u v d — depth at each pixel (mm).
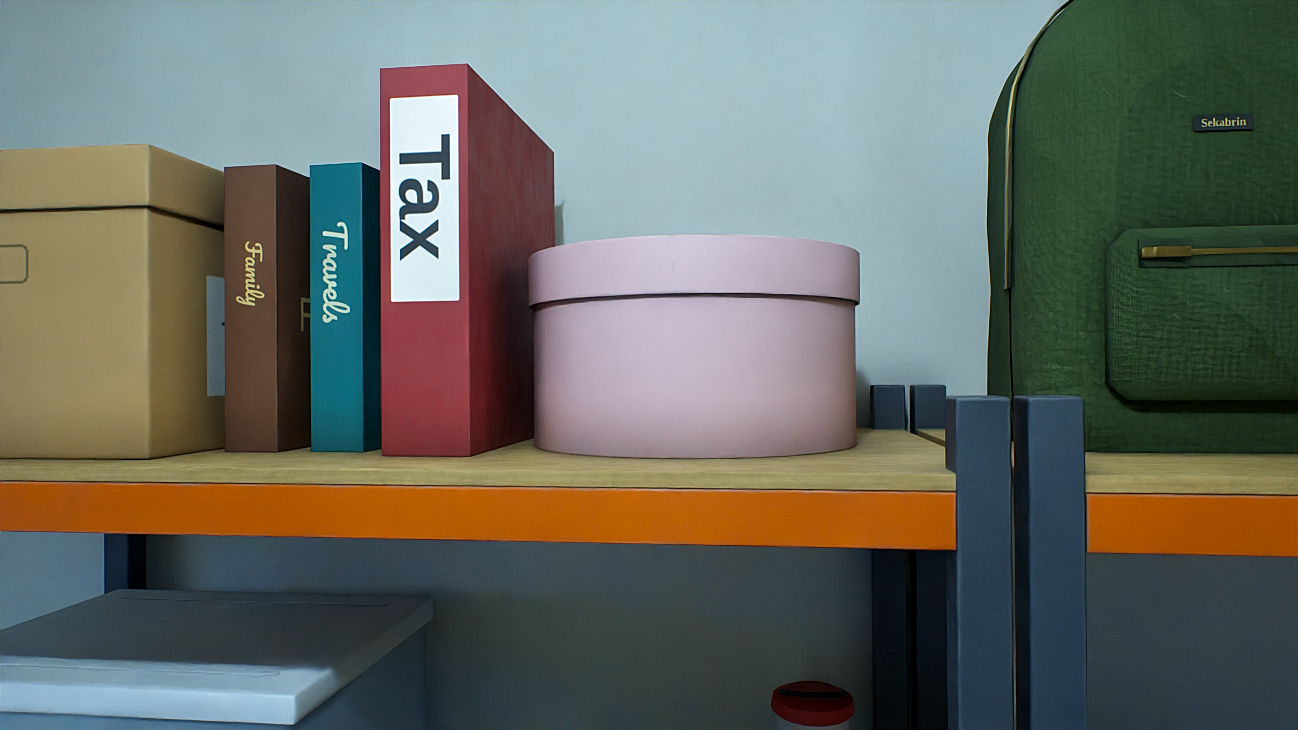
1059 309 694
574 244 693
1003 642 550
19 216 697
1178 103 676
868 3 1023
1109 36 688
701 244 654
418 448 692
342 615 932
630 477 585
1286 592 959
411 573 1095
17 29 1174
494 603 1080
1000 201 781
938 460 636
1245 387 648
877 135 1020
